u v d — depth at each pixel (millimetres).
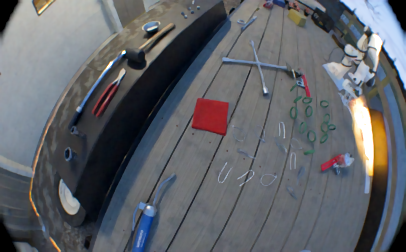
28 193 729
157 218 530
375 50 270
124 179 586
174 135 673
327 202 533
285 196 568
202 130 684
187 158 634
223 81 794
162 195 570
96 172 466
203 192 581
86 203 424
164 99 786
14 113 521
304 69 887
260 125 700
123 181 582
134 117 620
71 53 1318
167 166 619
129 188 572
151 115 749
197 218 538
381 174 429
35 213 677
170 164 622
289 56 929
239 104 741
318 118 729
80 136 392
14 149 551
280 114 727
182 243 491
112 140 520
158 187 555
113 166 581
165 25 677
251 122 705
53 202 870
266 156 642
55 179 824
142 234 451
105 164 516
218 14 951
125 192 564
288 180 596
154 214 501
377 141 608
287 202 556
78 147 412
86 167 400
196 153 644
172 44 634
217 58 865
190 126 690
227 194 579
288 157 639
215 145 659
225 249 482
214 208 556
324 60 986
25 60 494
